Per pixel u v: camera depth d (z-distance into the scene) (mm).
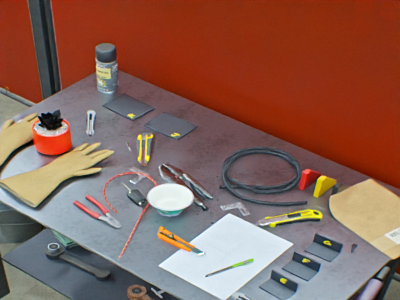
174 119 2796
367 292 2294
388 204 2525
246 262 2347
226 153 2685
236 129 2772
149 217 2473
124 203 2513
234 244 2400
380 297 2884
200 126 2780
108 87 2881
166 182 2582
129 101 2861
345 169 2639
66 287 2995
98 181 2580
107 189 2555
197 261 2351
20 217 3328
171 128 2762
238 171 2624
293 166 2645
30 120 2767
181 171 2603
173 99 2883
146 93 2904
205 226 2450
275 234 2432
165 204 2496
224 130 2768
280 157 2675
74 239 2404
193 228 2443
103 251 2373
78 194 2537
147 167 2630
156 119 2794
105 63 2790
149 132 2727
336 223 2468
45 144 2615
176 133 2744
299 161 2663
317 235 2376
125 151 2683
